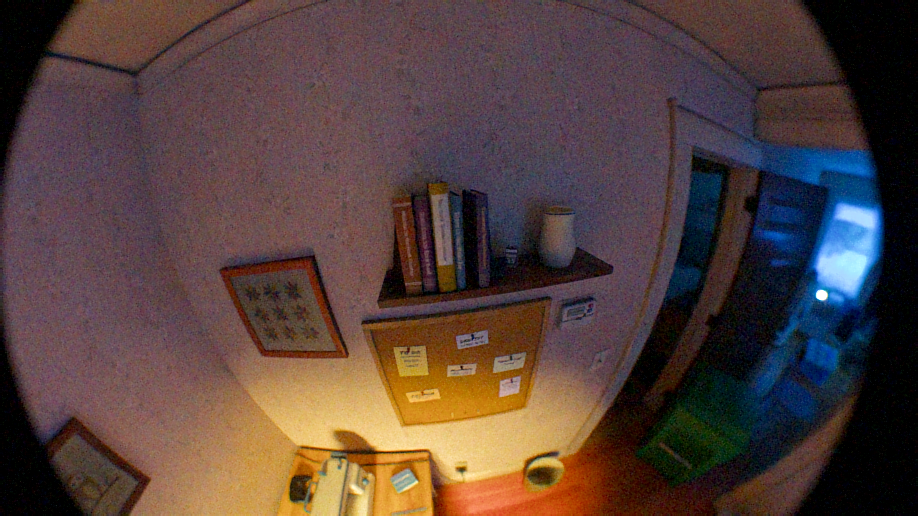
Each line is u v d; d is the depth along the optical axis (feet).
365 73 1.198
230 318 1.757
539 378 2.374
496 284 1.334
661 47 1.110
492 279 1.381
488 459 3.267
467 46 1.177
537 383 2.409
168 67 0.810
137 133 0.922
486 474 3.527
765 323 2.038
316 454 2.595
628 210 1.699
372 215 1.551
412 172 1.472
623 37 1.112
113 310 0.755
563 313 1.928
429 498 2.050
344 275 1.693
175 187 1.246
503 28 1.127
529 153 1.479
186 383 1.330
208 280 1.592
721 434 1.400
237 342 1.870
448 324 1.884
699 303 3.088
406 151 1.418
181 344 1.416
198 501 0.776
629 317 2.203
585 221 1.701
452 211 1.165
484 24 1.113
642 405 4.288
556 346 2.193
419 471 2.451
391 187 1.495
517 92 1.316
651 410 4.016
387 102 1.288
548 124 1.408
